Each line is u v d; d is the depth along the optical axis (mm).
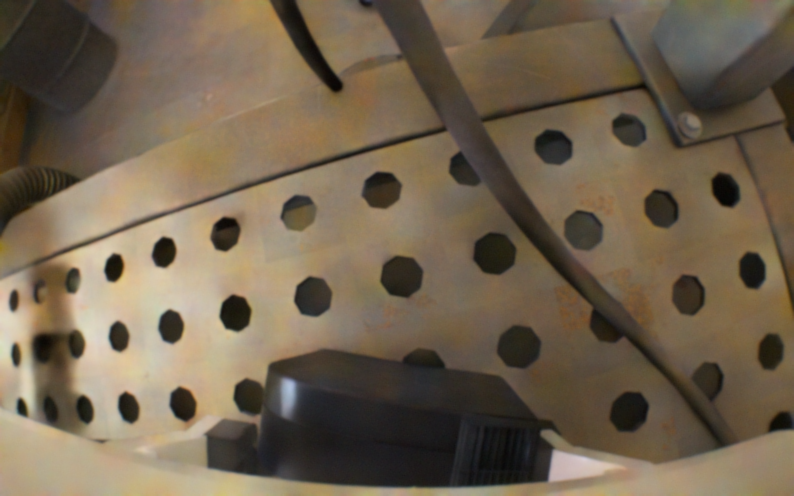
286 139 182
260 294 168
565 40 166
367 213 167
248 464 91
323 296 235
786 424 120
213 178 186
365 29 1222
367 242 164
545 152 204
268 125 186
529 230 95
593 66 160
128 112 1376
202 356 168
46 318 194
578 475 74
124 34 1520
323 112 181
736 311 126
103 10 1636
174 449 74
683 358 128
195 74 1336
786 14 73
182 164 192
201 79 1322
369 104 177
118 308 183
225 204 182
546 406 136
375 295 159
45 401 184
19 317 201
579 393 134
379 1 52
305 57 130
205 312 172
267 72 1261
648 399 128
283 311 165
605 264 143
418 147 169
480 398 96
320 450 84
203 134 194
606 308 112
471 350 147
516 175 158
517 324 145
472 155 79
